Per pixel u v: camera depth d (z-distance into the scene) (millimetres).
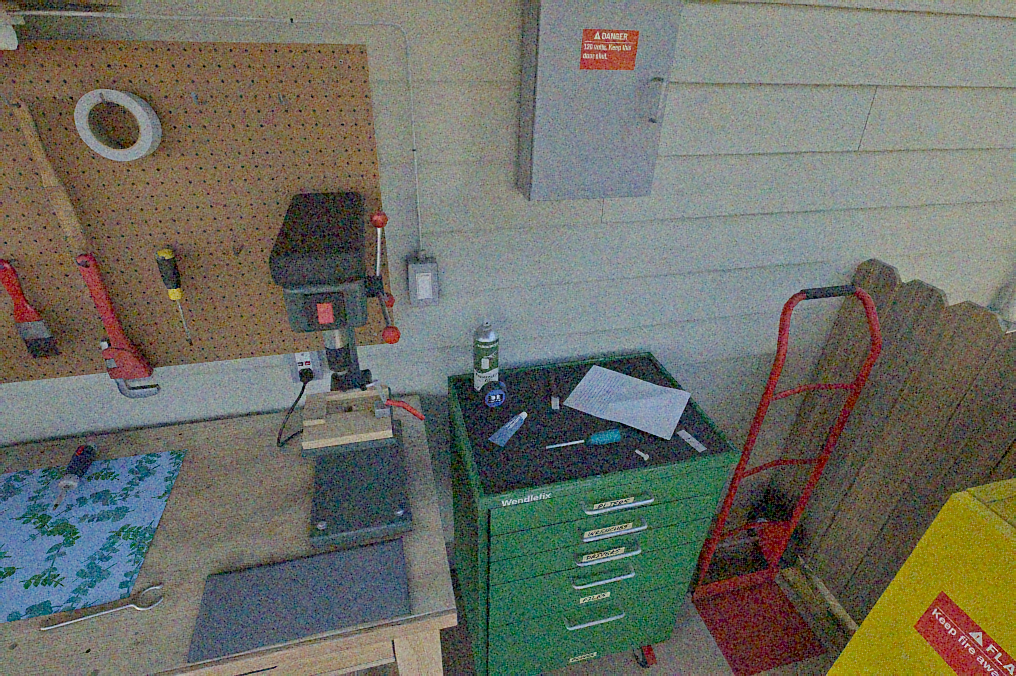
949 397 1398
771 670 1666
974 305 1314
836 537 1824
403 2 987
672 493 1187
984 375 1306
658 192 1325
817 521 1901
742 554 2044
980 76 1378
